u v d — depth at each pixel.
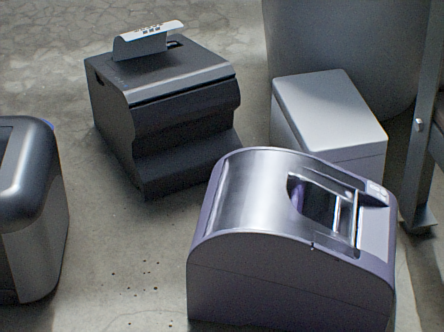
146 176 1.052
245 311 0.889
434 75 0.863
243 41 1.370
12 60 1.340
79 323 0.917
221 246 0.829
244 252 0.829
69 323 0.917
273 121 1.123
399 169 1.115
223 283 0.864
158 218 1.048
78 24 1.424
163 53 1.113
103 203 1.070
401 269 0.974
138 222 1.043
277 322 0.898
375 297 0.838
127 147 1.064
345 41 1.084
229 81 1.044
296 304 0.866
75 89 1.270
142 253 1.001
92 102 1.169
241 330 0.908
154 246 1.010
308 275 0.834
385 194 0.915
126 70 1.071
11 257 0.875
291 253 0.820
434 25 0.842
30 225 0.863
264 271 0.841
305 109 1.044
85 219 1.047
